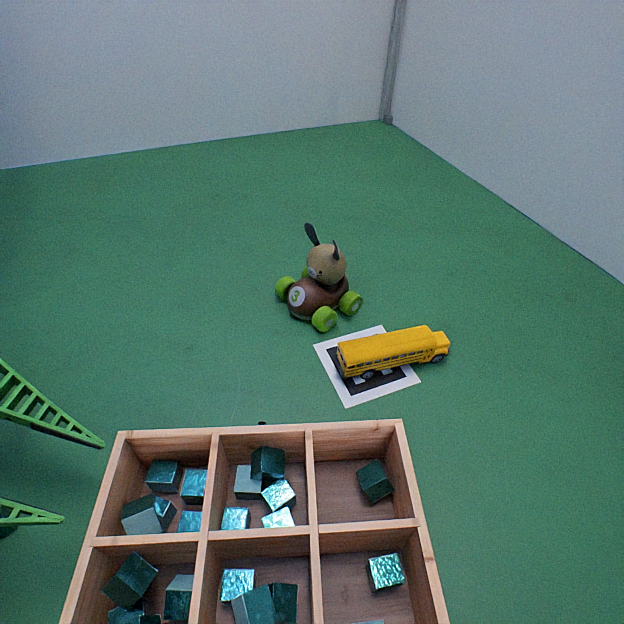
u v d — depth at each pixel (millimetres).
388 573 277
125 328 475
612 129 524
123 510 280
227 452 332
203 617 238
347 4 807
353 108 969
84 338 462
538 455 375
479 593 294
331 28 826
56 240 599
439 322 499
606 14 493
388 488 321
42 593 285
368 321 496
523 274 574
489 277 566
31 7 628
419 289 543
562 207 624
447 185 766
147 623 237
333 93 924
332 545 286
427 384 431
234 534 258
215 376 430
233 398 411
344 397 416
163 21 709
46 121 741
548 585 299
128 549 260
